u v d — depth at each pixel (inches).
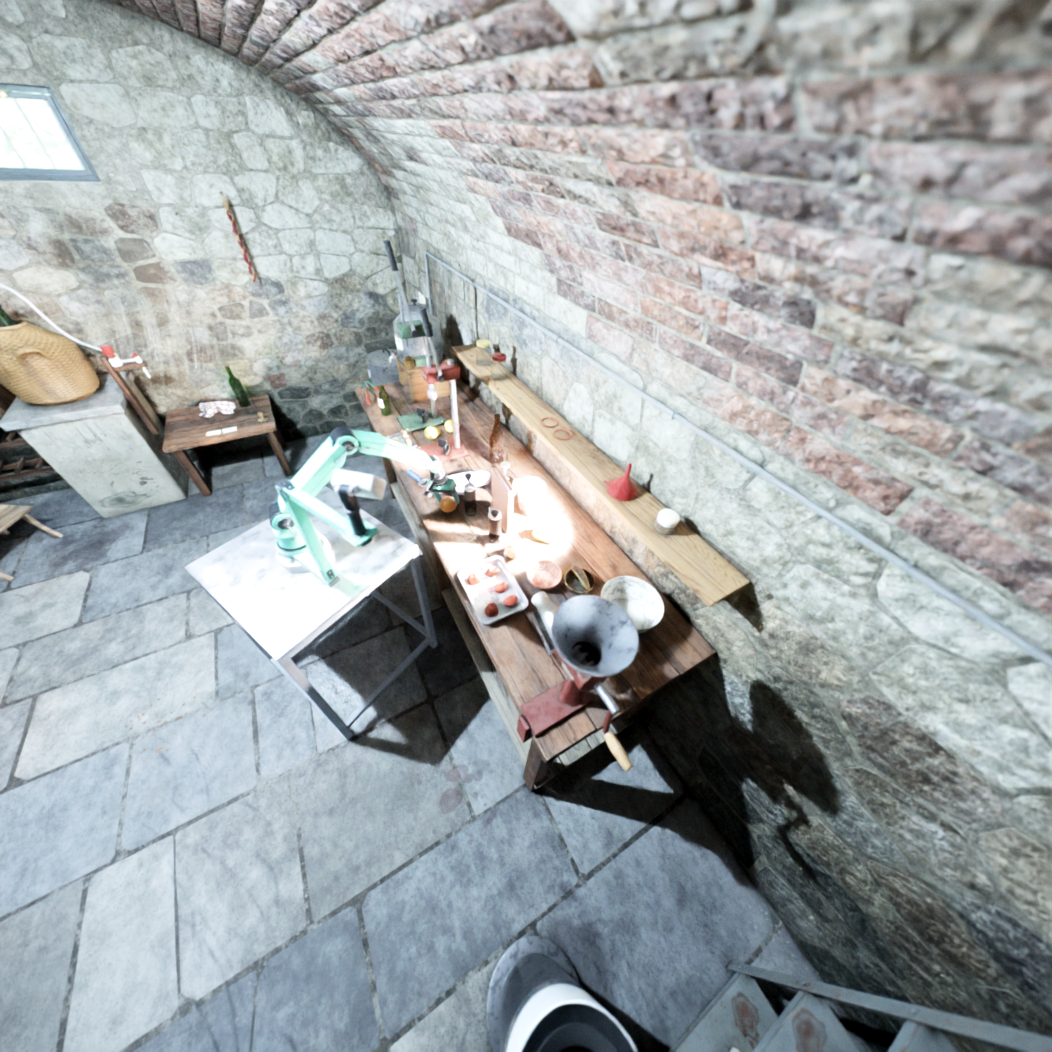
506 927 54.95
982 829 31.27
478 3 21.29
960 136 13.35
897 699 33.69
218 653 80.37
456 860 59.68
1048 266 15.12
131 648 80.06
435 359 62.88
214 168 87.48
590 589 55.00
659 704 67.44
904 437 26.86
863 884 42.61
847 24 12.38
